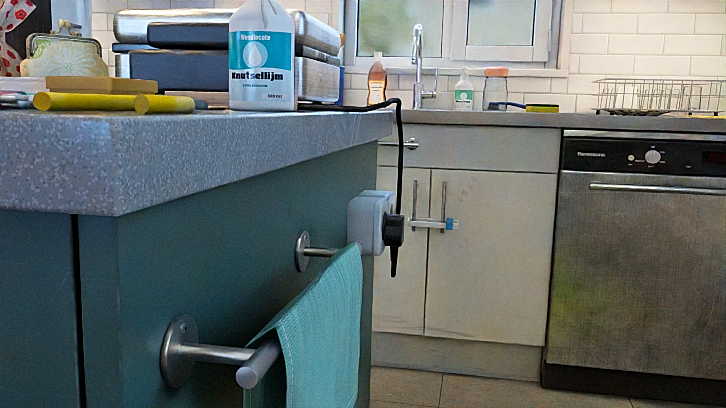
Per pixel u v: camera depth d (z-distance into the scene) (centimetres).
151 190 27.0
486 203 202.2
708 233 188.4
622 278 195.0
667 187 183.1
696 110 209.5
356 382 56.9
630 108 213.3
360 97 262.0
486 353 216.4
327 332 43.6
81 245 28.5
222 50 71.2
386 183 207.2
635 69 240.8
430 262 208.5
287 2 261.6
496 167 199.9
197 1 268.7
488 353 216.3
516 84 249.6
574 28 242.5
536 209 199.6
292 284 56.9
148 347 31.5
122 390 29.4
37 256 29.1
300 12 72.8
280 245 52.6
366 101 261.8
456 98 248.2
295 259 57.1
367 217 79.4
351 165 81.1
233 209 41.8
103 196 24.6
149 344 31.6
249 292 45.7
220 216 39.7
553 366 207.4
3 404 30.7
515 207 200.7
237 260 43.0
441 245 207.0
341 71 249.3
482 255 205.0
